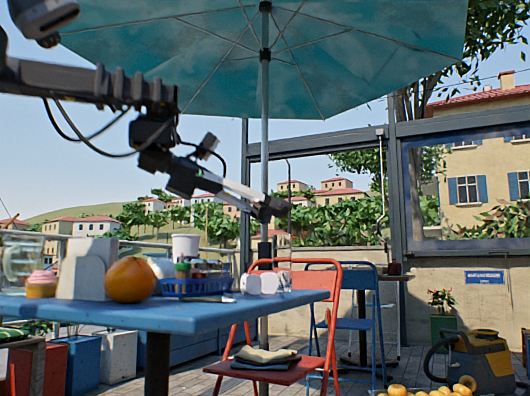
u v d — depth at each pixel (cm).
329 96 317.1
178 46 257.5
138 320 54.6
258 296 87.3
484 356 230.7
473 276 382.9
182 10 228.2
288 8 240.0
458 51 239.2
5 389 214.9
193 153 73.8
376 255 426.1
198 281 83.3
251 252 490.5
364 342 298.5
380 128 436.3
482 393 225.5
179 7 224.1
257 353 142.4
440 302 378.4
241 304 68.3
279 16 248.2
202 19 240.7
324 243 586.3
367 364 317.5
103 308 59.7
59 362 223.7
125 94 61.9
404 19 220.0
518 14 691.5
